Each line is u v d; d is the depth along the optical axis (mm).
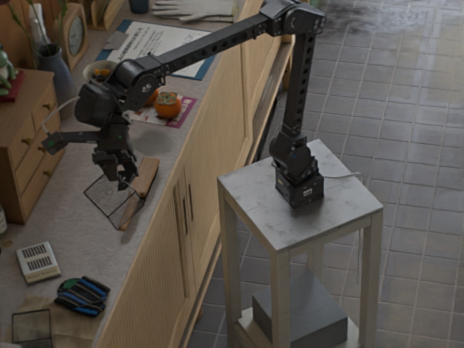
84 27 3011
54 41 2915
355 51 4568
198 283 3169
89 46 3067
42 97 2542
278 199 2800
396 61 4506
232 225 2958
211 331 3461
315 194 2774
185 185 2890
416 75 4427
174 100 2786
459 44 4577
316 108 4291
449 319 3461
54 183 2644
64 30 2891
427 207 3848
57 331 2292
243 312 3220
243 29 2361
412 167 4009
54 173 2672
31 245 2488
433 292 3549
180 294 3014
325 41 4630
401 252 3690
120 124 2232
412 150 4080
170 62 2268
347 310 3505
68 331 2290
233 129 3407
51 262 2433
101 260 2444
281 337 2877
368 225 2783
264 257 3695
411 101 4301
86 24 3142
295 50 2549
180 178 2825
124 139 2206
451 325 3444
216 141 3204
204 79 2937
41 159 2587
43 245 2474
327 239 2736
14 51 2849
